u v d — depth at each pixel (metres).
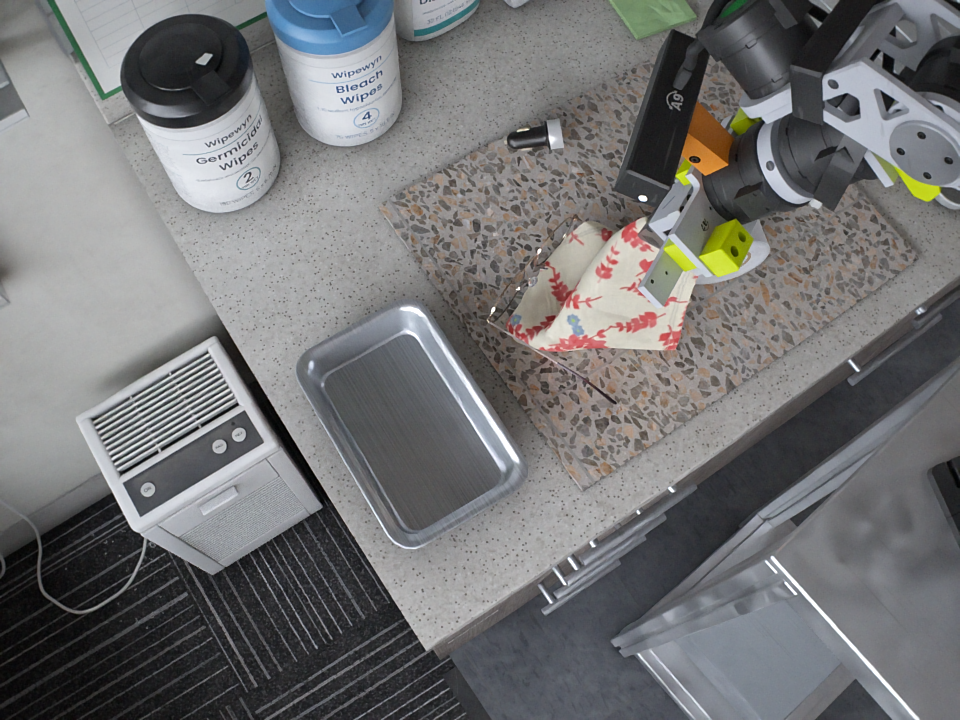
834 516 0.752
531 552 0.773
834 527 0.749
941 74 0.448
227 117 0.765
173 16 0.767
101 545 1.662
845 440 1.758
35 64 0.826
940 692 0.698
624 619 1.629
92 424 1.295
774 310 0.855
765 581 0.805
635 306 0.779
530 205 0.892
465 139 0.923
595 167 0.909
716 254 0.586
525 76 0.954
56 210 1.008
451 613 0.753
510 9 0.988
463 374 0.793
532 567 0.768
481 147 0.920
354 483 0.792
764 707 1.339
